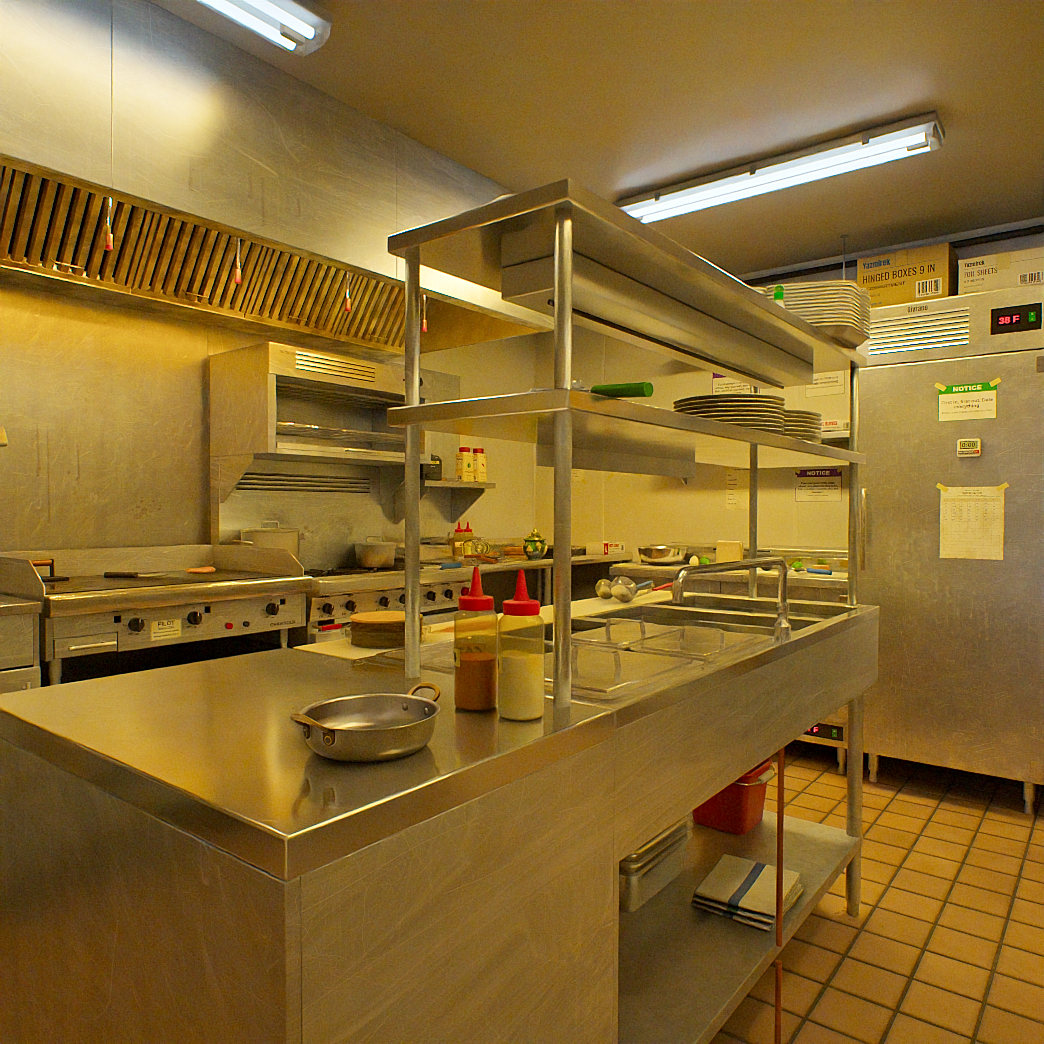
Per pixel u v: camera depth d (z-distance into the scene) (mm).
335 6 2010
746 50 2198
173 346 3222
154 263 2868
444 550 4082
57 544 2880
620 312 1398
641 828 1126
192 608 2518
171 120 2036
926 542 3074
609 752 1052
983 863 2549
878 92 2415
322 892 674
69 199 2558
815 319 1969
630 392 1116
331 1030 684
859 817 2202
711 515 4425
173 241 2865
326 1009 679
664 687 1189
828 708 1845
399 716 957
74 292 2845
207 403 3346
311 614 2899
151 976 791
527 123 2621
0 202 2434
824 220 3487
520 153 2842
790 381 2137
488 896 853
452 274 1353
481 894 843
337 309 3538
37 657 2139
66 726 964
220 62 2144
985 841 2720
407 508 1247
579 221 1103
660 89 2405
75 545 2930
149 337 3142
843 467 3970
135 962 812
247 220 2218
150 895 789
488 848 852
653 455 1893
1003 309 2904
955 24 2073
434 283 2823
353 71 2310
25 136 1766
